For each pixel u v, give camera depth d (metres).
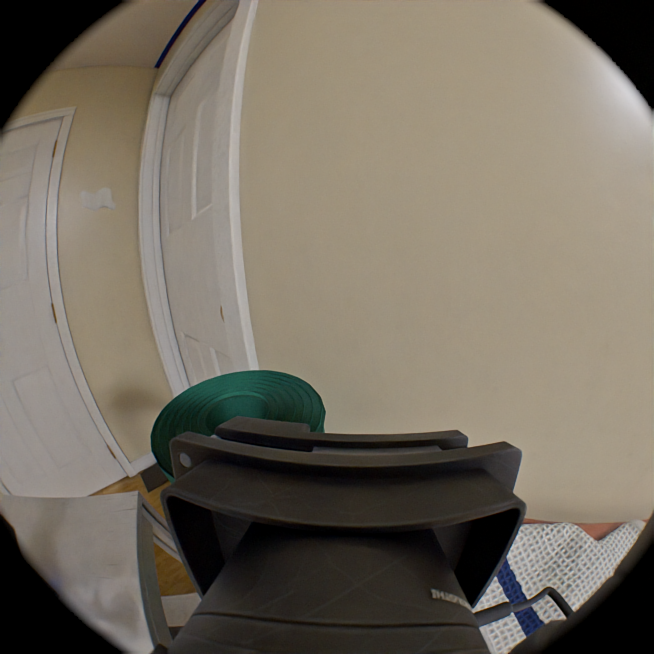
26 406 0.354
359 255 0.198
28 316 0.391
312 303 0.246
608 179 0.054
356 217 0.188
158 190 0.727
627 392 0.073
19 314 0.343
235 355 0.357
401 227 0.168
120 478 0.775
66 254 0.534
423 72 0.103
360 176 0.173
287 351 0.294
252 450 0.054
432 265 0.163
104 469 0.700
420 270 0.170
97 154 0.500
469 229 0.138
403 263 0.177
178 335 0.905
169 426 0.163
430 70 0.099
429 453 0.054
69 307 0.591
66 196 0.447
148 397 0.986
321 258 0.223
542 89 0.055
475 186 0.124
